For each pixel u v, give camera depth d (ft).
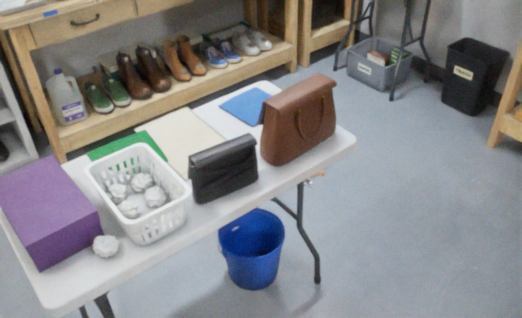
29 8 7.335
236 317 6.575
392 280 6.956
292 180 5.082
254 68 10.657
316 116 5.178
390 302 6.680
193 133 5.673
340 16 12.739
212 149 4.581
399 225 7.753
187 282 7.037
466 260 7.186
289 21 10.794
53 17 7.512
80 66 10.214
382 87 10.657
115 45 10.464
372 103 10.446
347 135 5.576
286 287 6.919
